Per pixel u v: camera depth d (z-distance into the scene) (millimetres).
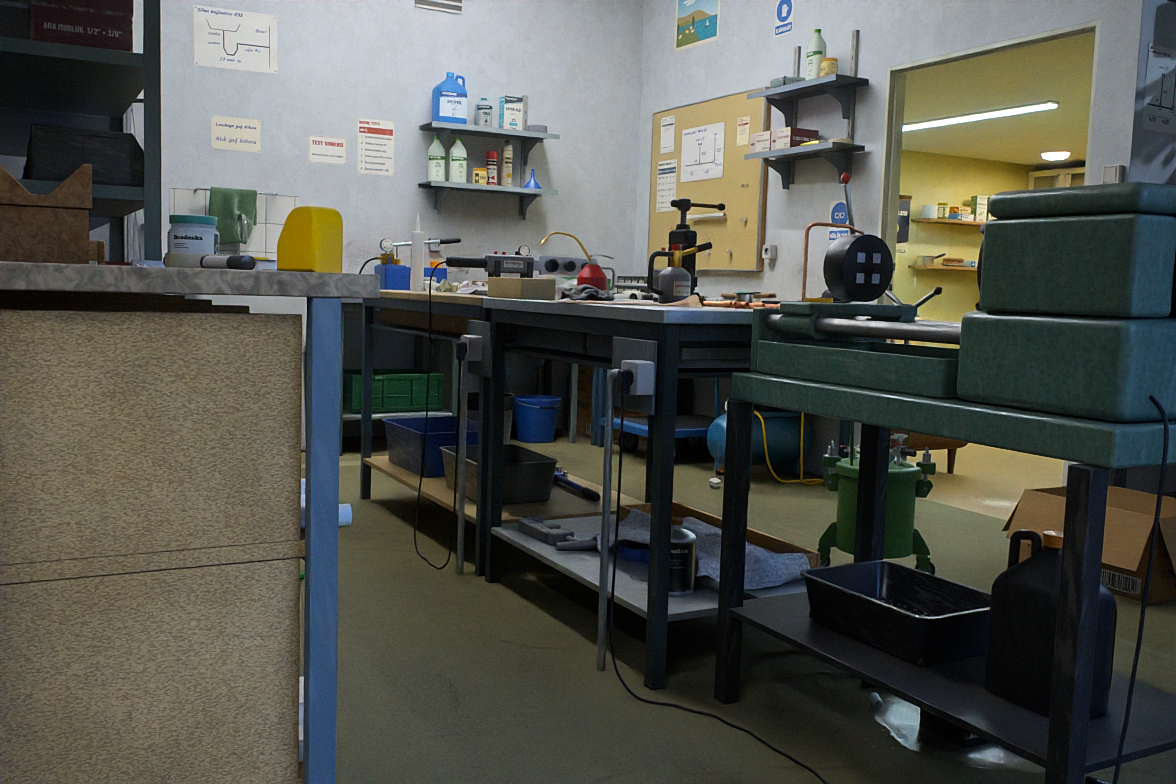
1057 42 4385
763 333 2303
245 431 1082
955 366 1845
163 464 1048
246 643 1104
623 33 6599
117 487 1030
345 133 5849
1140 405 1555
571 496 3678
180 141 5456
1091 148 3924
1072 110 5939
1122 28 3808
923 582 2248
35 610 1007
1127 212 1545
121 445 1028
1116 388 1548
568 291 3336
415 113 6025
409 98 6000
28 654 1008
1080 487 1533
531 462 3510
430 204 6119
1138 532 3191
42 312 985
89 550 1024
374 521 3952
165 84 5396
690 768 2004
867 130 4942
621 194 6704
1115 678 1944
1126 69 3797
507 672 2466
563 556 2863
